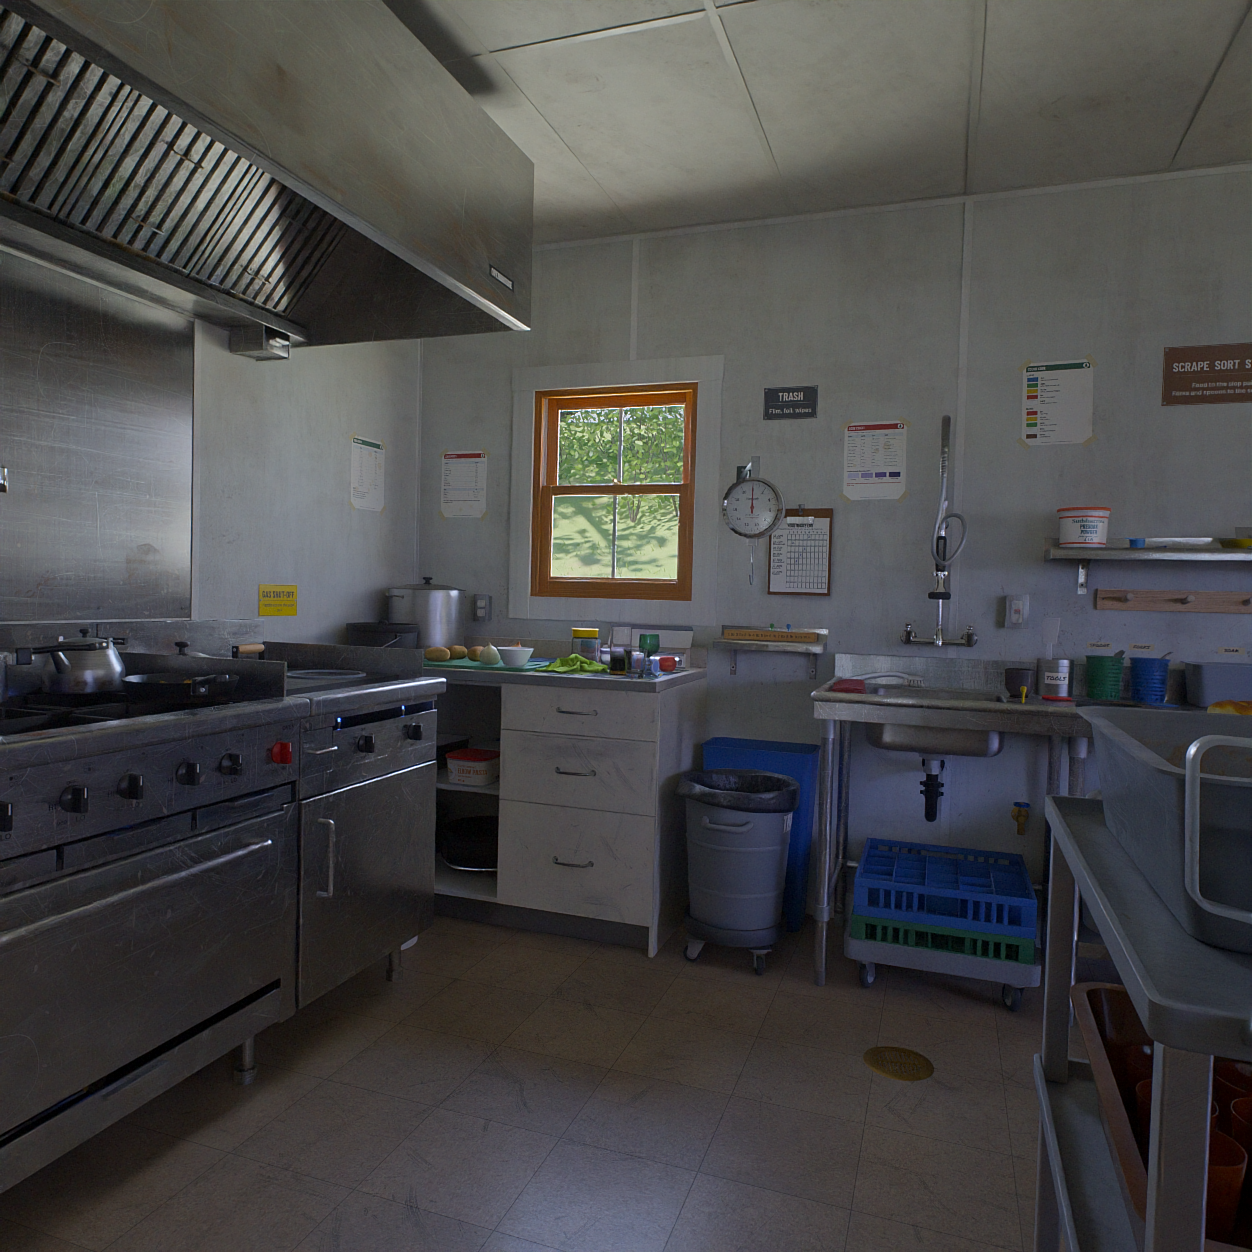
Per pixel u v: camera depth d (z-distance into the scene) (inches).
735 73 95.98
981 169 116.01
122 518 99.09
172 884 67.68
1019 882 110.95
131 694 77.17
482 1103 81.31
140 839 68.02
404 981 106.11
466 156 92.80
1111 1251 35.71
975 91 98.13
